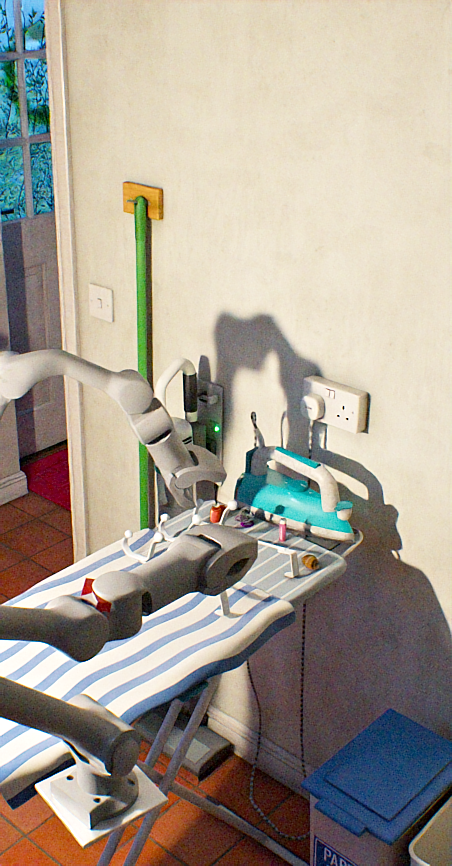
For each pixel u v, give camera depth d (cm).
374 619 231.9
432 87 183.5
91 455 284.9
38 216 406.5
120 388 184.6
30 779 150.7
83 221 257.6
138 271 242.9
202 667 172.5
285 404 230.4
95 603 133.0
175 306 244.6
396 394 209.0
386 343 206.9
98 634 129.5
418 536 216.3
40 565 362.8
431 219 191.6
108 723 137.7
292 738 263.7
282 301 221.9
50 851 247.7
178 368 233.0
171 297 244.6
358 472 222.0
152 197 236.2
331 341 216.2
